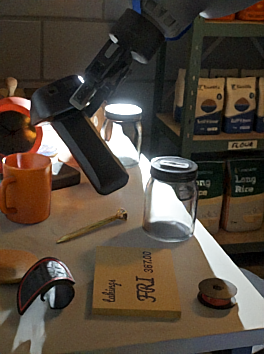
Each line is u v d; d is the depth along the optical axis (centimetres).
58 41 217.2
